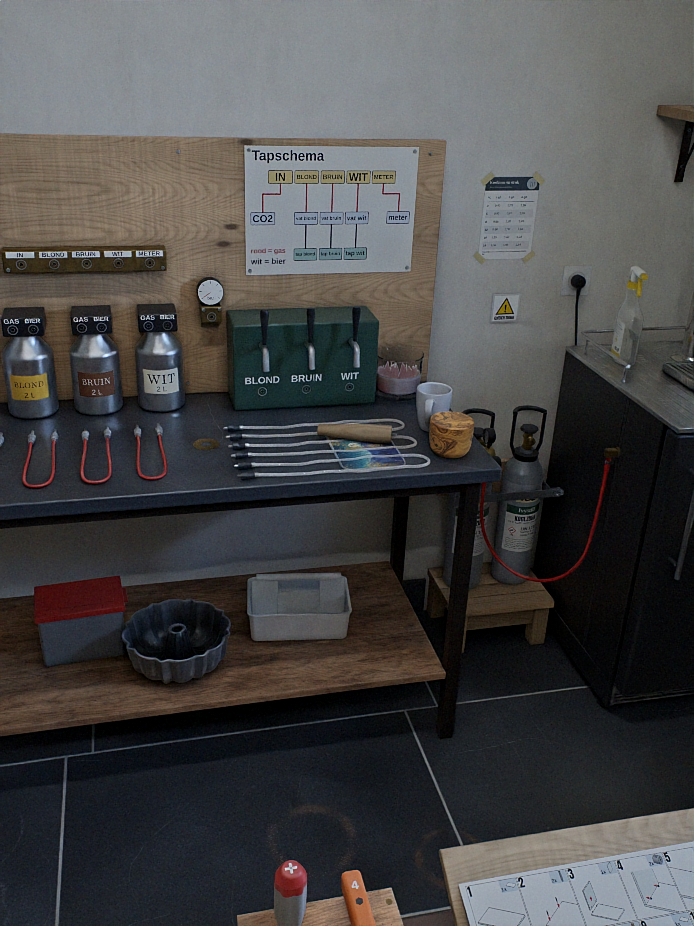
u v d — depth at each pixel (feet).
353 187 7.294
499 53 7.325
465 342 8.358
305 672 7.495
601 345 8.473
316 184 7.217
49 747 7.645
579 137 7.772
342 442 6.958
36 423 7.083
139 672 7.337
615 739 7.980
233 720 8.003
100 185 6.866
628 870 3.298
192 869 6.626
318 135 7.275
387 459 6.722
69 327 7.268
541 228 8.047
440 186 7.460
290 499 6.546
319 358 7.403
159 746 7.695
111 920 6.246
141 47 6.727
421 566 9.343
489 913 3.140
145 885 6.496
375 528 9.013
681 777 7.616
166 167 6.917
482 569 9.357
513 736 7.959
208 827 6.963
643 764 7.728
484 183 7.749
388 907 3.086
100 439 6.869
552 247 8.149
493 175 7.737
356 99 7.224
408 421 7.392
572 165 7.864
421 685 8.511
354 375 7.539
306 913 3.054
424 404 7.088
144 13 6.639
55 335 7.270
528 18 7.262
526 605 8.846
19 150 6.643
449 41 7.199
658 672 7.856
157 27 6.696
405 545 8.897
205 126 7.056
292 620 7.744
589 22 7.384
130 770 7.446
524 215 7.955
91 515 6.244
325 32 6.966
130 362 7.503
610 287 8.454
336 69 7.096
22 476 6.253
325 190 7.253
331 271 7.550
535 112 7.594
